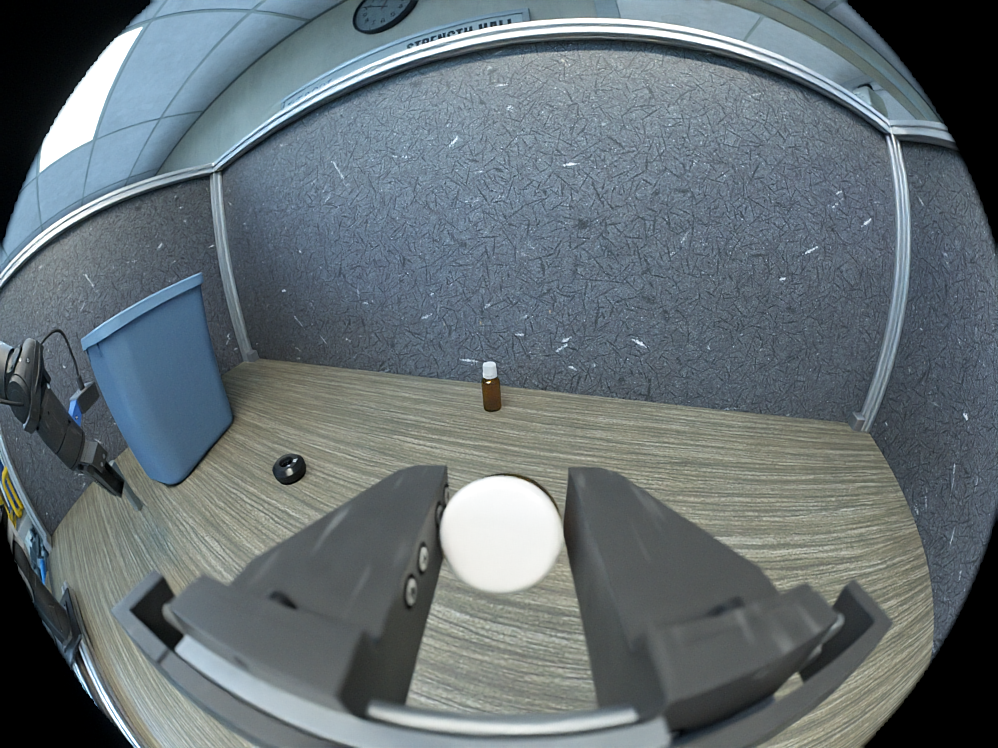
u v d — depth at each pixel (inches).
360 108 17.09
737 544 10.92
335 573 2.14
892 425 11.13
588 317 19.98
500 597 10.71
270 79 37.78
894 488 9.14
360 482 16.26
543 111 14.79
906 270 8.34
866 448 13.00
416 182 19.03
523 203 17.92
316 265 24.49
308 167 20.38
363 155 18.92
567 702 6.87
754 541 10.77
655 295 17.98
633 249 17.21
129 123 19.87
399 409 22.25
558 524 3.35
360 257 22.90
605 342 20.35
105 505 10.91
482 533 3.34
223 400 19.96
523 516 3.36
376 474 16.79
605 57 11.87
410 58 13.61
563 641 8.93
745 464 14.95
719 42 8.07
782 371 16.81
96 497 11.10
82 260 9.63
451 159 17.71
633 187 15.53
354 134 18.23
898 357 10.74
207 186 22.43
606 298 19.07
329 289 25.18
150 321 12.24
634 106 13.08
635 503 3.24
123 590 6.37
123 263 15.13
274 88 38.94
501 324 22.04
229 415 20.63
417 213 20.07
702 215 14.87
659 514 2.99
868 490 10.24
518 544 3.28
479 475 16.54
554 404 21.73
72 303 9.55
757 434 16.87
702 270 16.31
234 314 29.80
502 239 19.35
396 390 24.54
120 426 11.84
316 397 24.31
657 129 13.36
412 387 24.80
